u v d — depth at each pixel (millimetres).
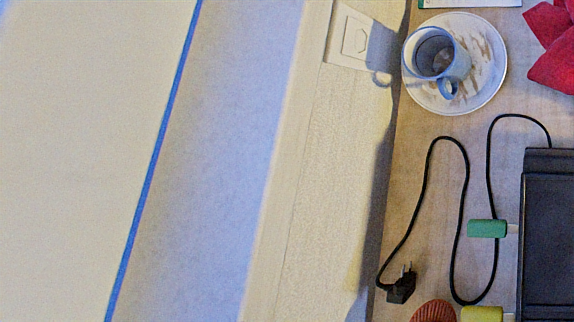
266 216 196
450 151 393
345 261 316
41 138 153
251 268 187
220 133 203
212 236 189
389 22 396
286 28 219
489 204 380
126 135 185
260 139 202
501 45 409
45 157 154
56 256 159
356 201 333
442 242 370
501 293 359
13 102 144
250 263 187
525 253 284
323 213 280
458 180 386
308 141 259
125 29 183
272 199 200
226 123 204
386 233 372
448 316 322
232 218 192
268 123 205
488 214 378
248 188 196
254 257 189
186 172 197
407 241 370
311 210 265
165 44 203
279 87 210
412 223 369
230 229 190
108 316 205
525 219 290
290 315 245
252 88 210
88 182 170
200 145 201
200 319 180
